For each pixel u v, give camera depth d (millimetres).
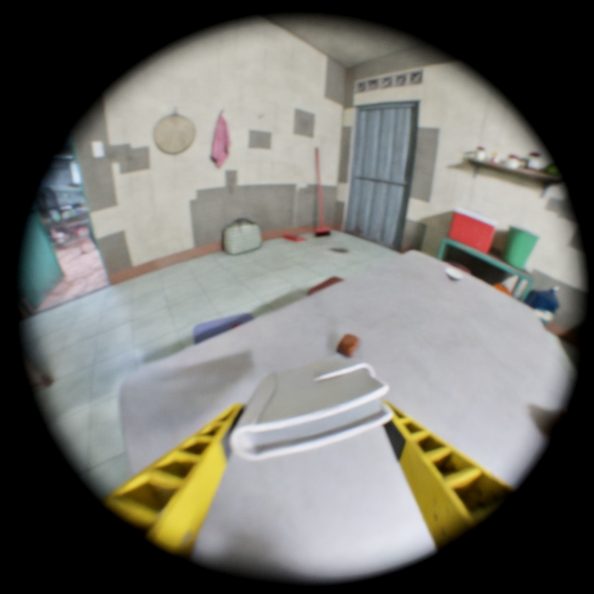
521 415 180
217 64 999
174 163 1340
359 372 113
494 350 316
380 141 2068
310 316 404
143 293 1344
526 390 216
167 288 1430
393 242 2590
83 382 598
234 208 2009
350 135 2255
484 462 141
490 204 1346
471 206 1522
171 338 987
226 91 1212
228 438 73
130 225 1329
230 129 1487
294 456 181
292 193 2400
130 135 943
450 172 1546
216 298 1357
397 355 321
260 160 1895
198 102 1135
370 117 1975
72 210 4823
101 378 653
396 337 360
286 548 94
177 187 1484
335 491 145
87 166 834
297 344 337
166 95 936
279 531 107
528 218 1083
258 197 2131
